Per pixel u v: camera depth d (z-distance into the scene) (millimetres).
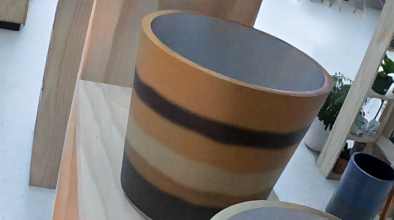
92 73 573
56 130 2382
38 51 4010
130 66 579
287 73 428
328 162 3497
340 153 3590
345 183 2926
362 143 3907
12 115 3047
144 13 551
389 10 3054
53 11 4986
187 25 427
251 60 447
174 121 336
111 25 550
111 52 566
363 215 2889
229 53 449
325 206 3168
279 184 3255
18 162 2650
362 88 3242
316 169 3588
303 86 410
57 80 2256
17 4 4116
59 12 2100
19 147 2775
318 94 335
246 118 321
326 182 3457
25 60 3792
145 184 374
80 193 404
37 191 2490
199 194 358
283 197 3127
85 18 2140
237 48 447
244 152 337
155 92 340
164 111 339
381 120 3567
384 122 3378
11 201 2357
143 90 353
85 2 2104
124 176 401
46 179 2510
